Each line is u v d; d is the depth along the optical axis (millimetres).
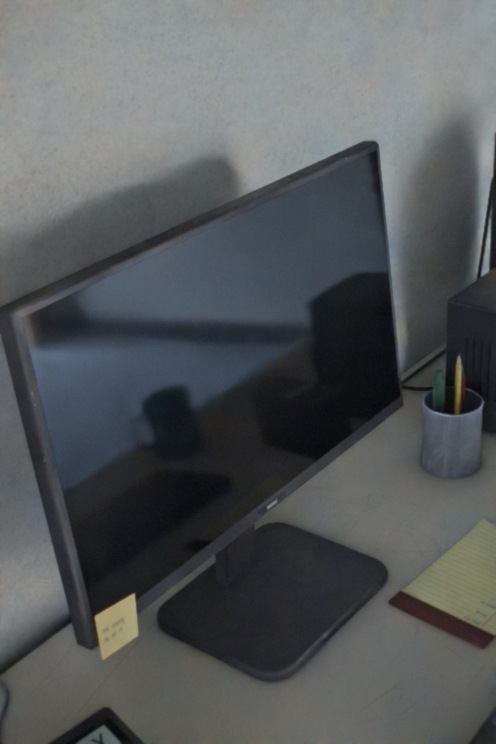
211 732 1131
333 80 1504
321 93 1490
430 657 1210
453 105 1783
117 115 1202
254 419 1198
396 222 1731
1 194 1103
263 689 1181
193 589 1316
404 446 1601
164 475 1099
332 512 1465
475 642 1219
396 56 1614
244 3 1321
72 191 1178
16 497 1224
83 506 1018
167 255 1055
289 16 1395
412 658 1210
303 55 1437
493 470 1532
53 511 999
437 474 1524
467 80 1800
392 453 1586
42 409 963
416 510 1458
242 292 1150
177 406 1098
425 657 1210
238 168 1389
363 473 1544
